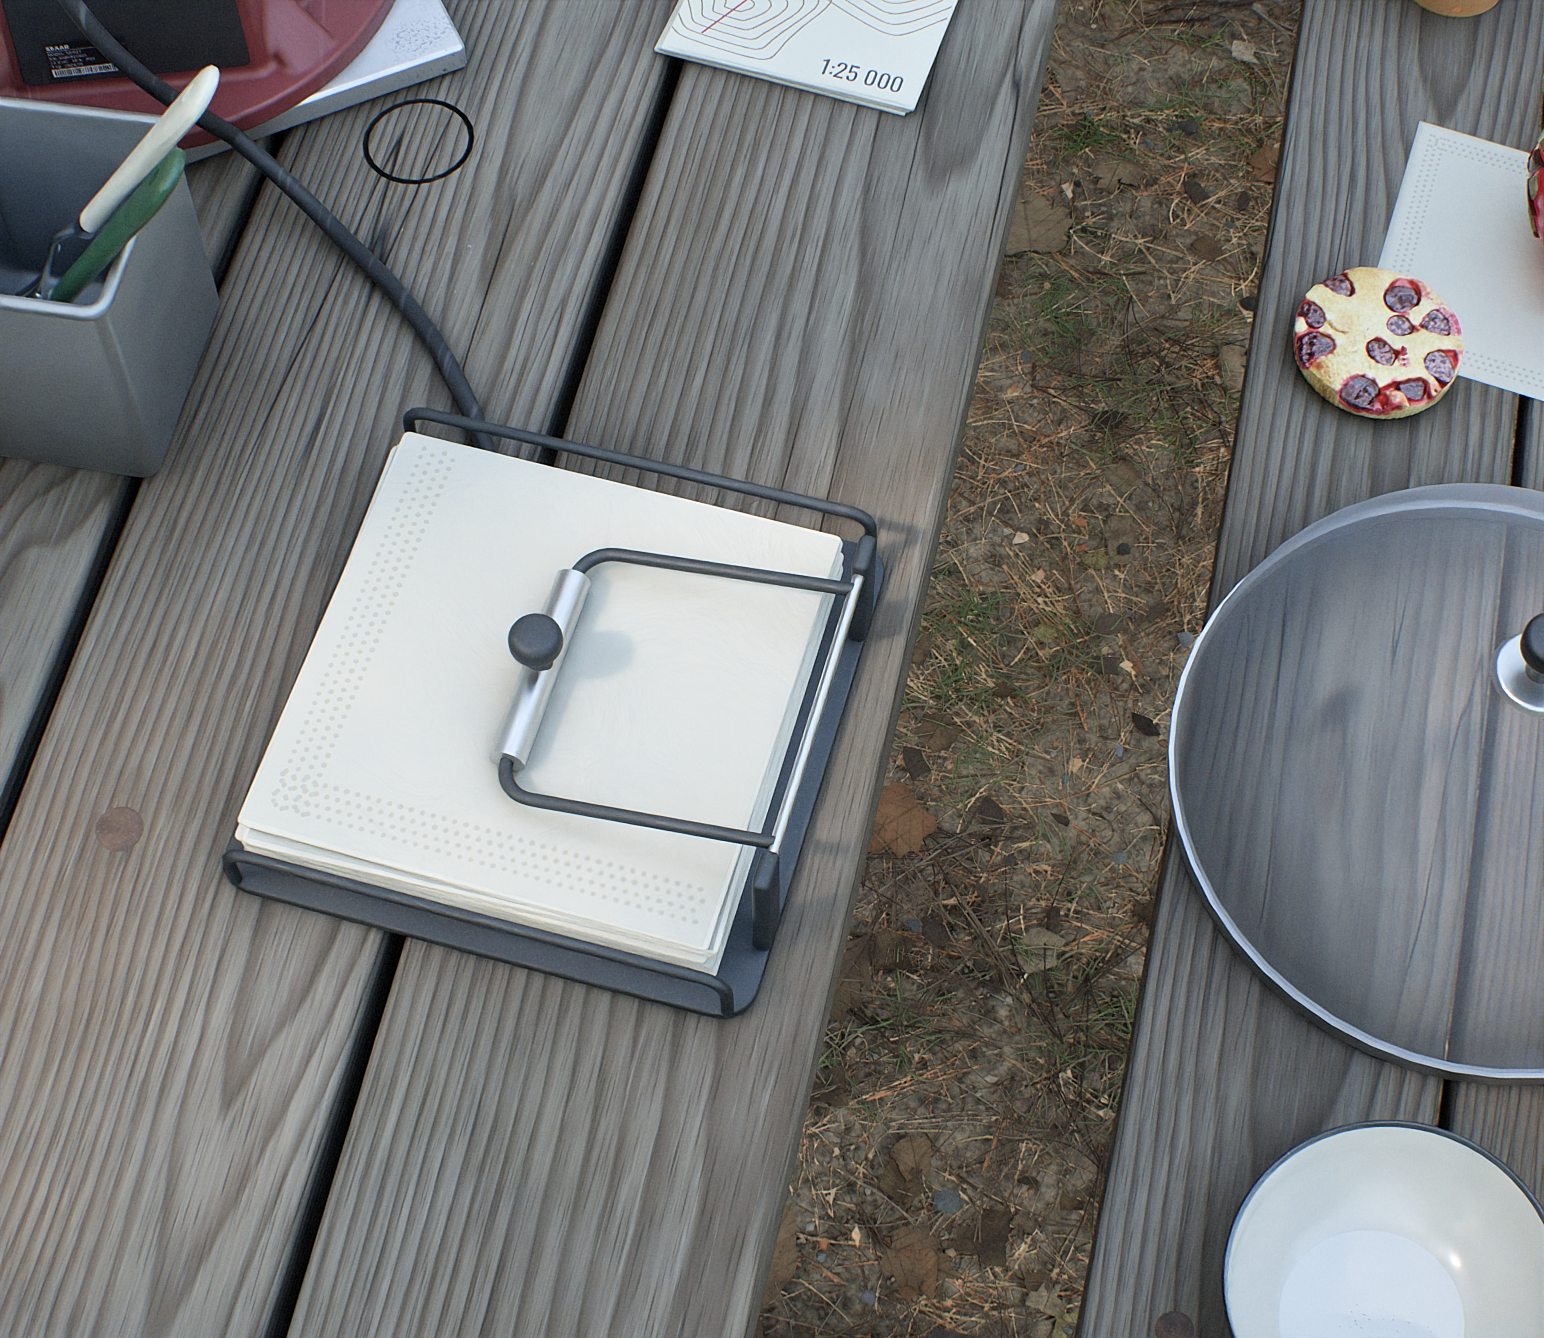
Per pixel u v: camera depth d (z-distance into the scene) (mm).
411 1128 871
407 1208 858
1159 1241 1172
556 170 1058
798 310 1026
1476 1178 1147
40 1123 870
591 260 1037
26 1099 874
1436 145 1465
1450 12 1508
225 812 925
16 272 1023
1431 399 1367
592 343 1023
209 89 874
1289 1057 1213
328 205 1050
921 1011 1692
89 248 907
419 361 1014
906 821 1754
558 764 905
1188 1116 1199
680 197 1052
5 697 946
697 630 930
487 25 1095
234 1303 842
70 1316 839
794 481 989
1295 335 1383
